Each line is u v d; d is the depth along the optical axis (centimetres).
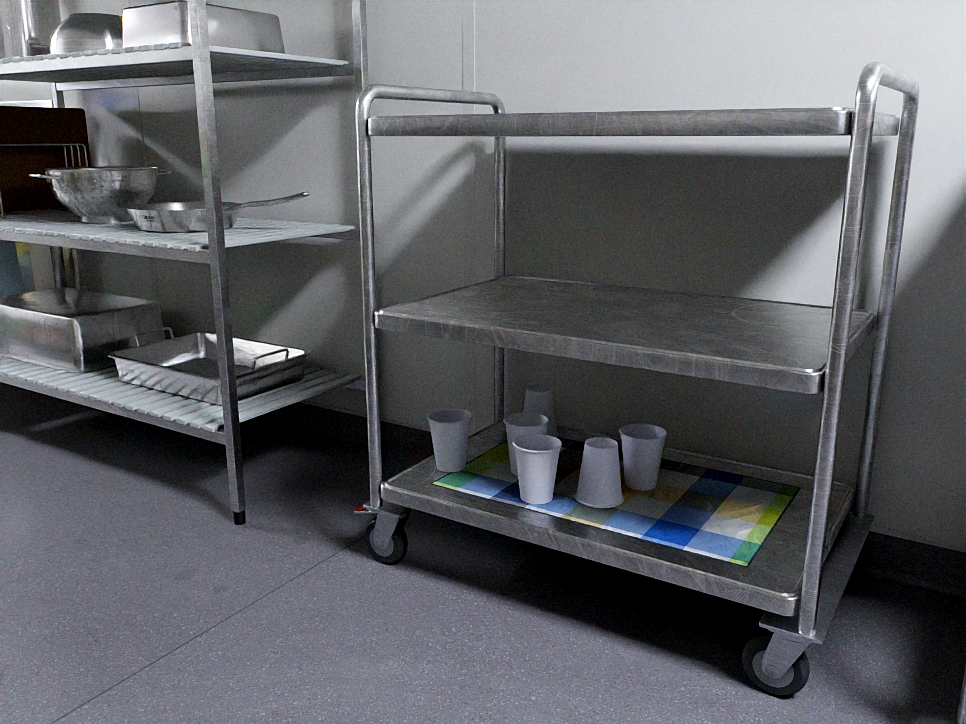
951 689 130.5
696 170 166.8
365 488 205.6
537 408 182.2
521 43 181.4
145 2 242.6
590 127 121.4
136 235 192.9
